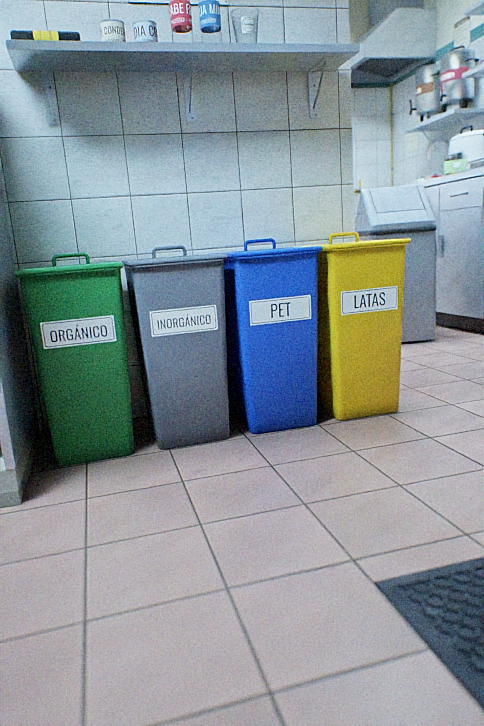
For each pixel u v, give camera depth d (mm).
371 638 860
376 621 896
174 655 856
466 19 3852
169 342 1655
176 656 854
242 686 787
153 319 1627
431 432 1703
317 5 1984
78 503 1404
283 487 1402
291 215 2097
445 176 3211
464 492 1305
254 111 1994
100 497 1428
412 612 903
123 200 1935
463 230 3130
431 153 4400
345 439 1698
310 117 2042
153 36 1738
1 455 1502
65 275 1538
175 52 1715
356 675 791
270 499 1342
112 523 1286
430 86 3987
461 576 991
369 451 1591
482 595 932
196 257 1614
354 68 4673
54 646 898
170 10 1767
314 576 1026
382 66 4685
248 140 2007
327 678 790
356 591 974
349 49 1838
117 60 1747
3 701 797
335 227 2150
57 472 1617
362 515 1233
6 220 1824
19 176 1840
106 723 745
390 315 1825
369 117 4832
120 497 1418
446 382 2238
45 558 1160
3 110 1795
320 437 1732
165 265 1602
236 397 1932
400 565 1040
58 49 1625
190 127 1948
